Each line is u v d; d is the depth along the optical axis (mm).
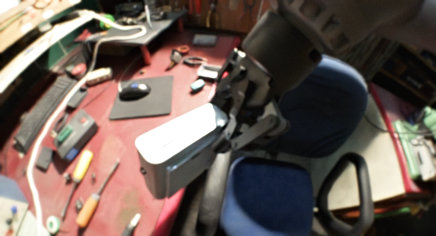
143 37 469
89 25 757
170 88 486
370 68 564
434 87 444
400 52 530
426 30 53
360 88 342
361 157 432
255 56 123
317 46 107
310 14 84
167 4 685
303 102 425
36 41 311
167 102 449
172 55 527
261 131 127
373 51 493
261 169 679
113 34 500
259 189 624
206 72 544
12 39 184
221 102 229
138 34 468
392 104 554
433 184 260
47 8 258
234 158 1179
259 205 581
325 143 506
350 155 478
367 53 552
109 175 298
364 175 385
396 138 419
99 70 499
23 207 176
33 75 478
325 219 497
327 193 586
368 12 64
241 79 171
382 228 726
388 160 431
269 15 112
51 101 401
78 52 650
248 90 148
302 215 542
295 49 105
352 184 621
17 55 261
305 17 87
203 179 1065
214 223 333
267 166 691
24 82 430
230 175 678
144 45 457
